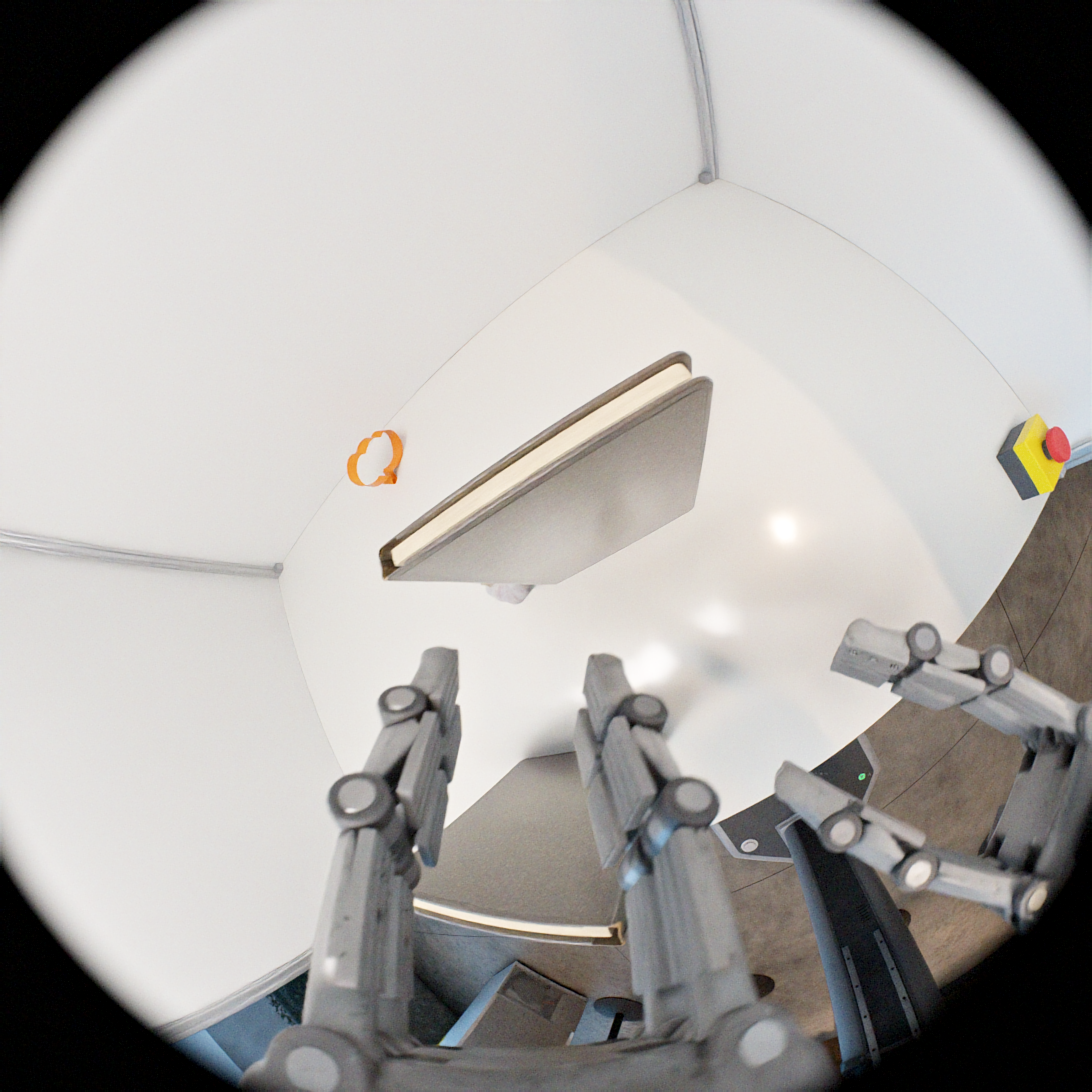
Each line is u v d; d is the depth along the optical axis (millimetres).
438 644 421
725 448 314
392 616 461
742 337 317
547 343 423
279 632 562
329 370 390
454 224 311
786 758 239
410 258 323
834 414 266
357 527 523
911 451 222
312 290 286
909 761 556
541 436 129
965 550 181
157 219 103
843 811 59
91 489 218
